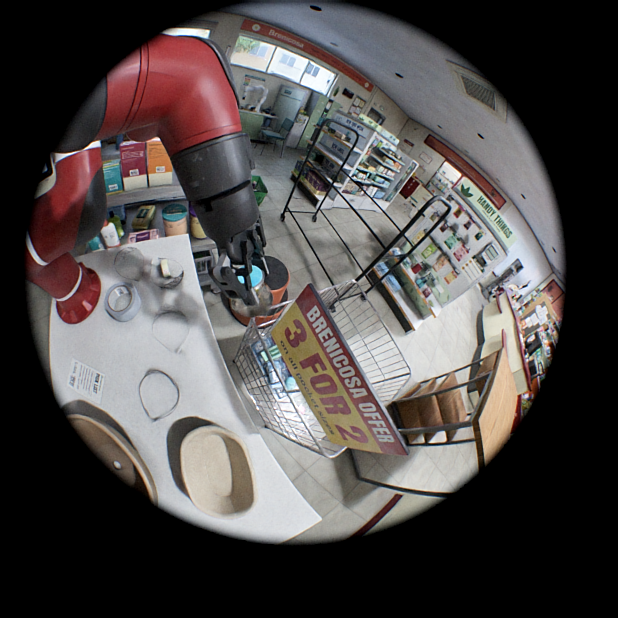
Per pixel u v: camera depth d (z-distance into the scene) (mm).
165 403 320
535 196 1450
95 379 250
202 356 437
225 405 382
